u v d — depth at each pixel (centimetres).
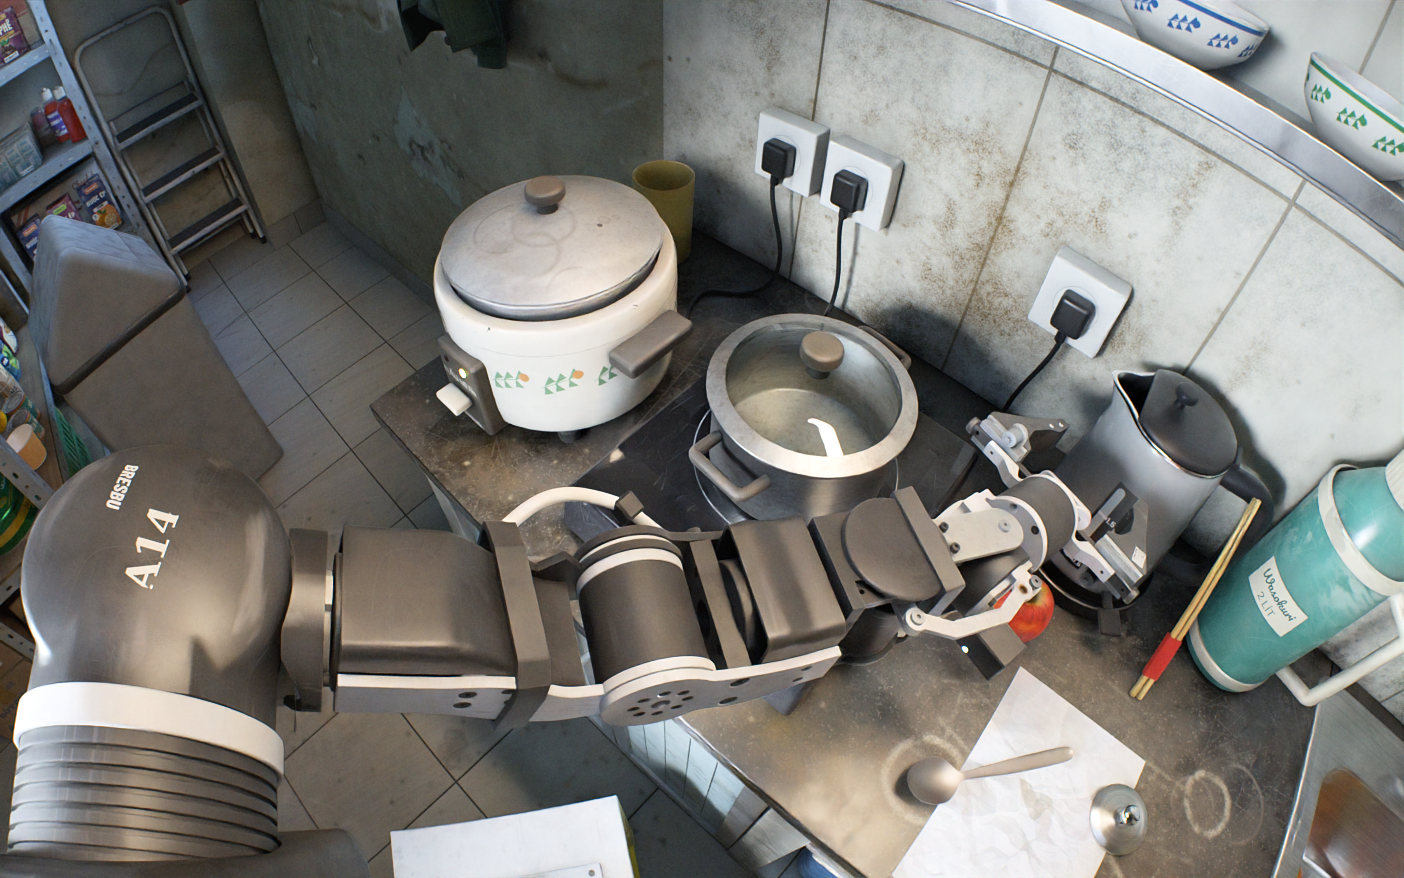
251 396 186.3
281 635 21.0
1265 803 47.0
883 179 66.9
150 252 124.5
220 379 142.1
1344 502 39.0
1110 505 52.9
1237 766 49.8
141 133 174.1
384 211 191.2
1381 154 24.2
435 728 130.3
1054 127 52.4
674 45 78.3
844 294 85.4
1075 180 54.0
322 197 232.9
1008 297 67.6
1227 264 46.8
